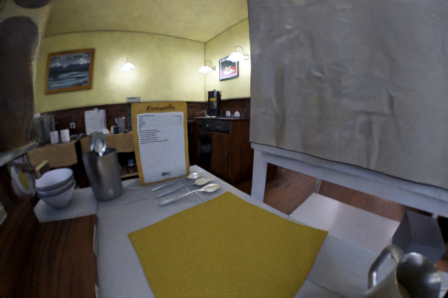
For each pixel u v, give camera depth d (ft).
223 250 0.753
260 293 0.462
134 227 0.877
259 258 0.680
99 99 6.187
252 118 1.808
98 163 1.042
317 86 1.122
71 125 5.266
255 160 1.965
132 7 4.228
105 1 3.183
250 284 0.519
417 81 0.389
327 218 2.912
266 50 1.468
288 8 1.097
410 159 0.515
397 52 0.463
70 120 5.284
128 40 6.330
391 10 0.339
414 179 0.478
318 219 2.950
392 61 0.528
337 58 0.894
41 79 3.667
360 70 0.780
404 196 0.572
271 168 6.811
